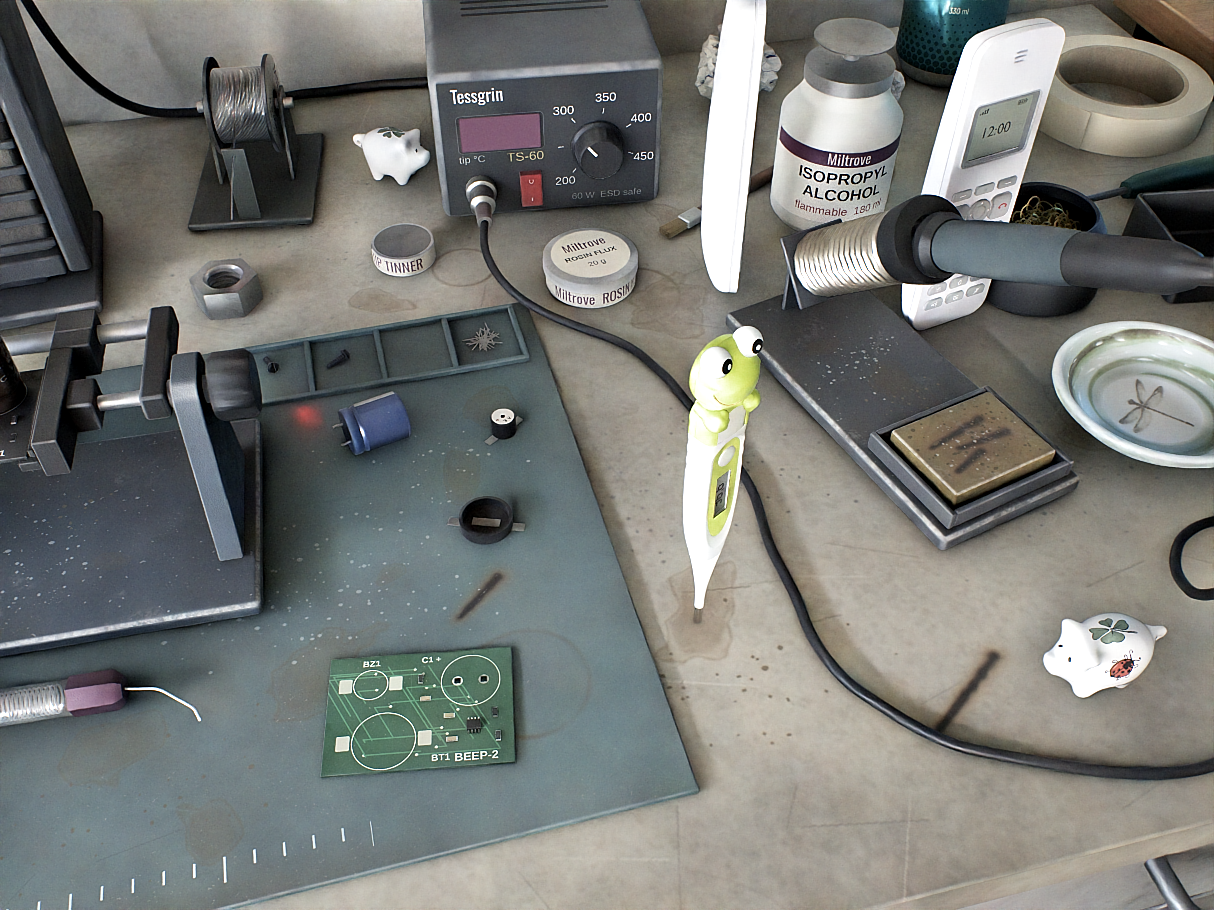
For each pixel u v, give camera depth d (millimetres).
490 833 393
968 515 476
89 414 423
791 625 458
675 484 511
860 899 380
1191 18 788
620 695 432
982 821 399
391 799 402
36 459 411
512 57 599
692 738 422
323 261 628
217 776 408
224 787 405
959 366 566
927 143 713
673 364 568
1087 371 547
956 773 412
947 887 383
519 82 593
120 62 733
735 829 397
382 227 650
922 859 390
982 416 505
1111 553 483
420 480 509
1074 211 606
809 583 472
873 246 486
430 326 584
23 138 529
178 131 724
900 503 492
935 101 749
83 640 442
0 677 438
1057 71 726
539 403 544
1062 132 710
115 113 756
